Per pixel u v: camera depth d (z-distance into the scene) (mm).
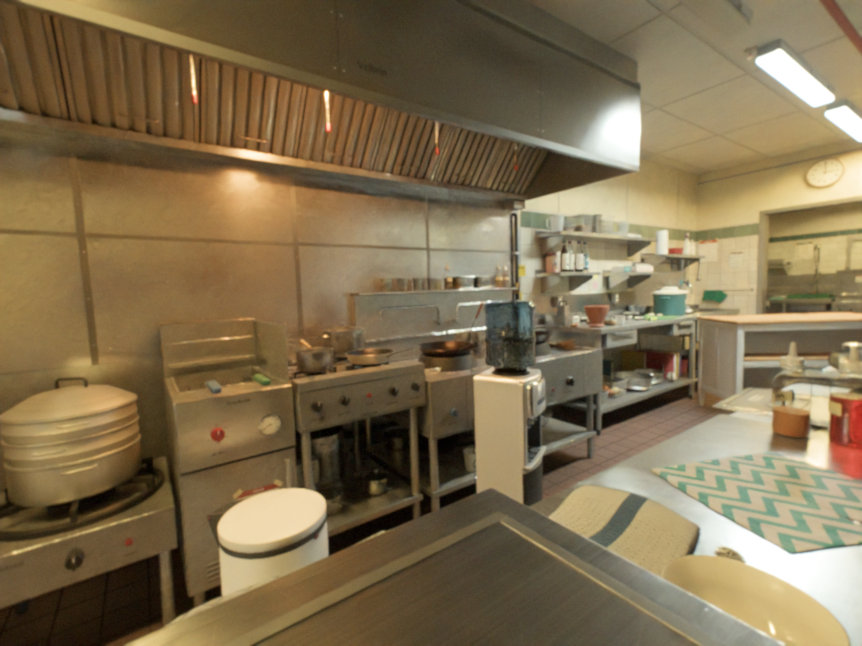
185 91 1926
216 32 1285
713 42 2534
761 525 583
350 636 263
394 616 278
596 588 297
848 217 6719
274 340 1861
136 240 2053
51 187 1870
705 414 3864
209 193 2226
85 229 1942
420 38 1712
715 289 5545
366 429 2750
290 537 1123
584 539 354
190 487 1511
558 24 2235
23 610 1705
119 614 1666
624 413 3966
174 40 1222
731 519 600
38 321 1865
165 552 1539
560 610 278
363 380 1844
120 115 1855
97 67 1739
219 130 2116
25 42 1619
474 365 2455
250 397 1607
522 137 2087
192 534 1523
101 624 1621
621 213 4601
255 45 1350
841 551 530
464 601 288
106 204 1981
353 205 2711
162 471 1776
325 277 2622
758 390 1315
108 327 2006
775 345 3735
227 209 2280
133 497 1603
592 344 3441
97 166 1957
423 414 2102
